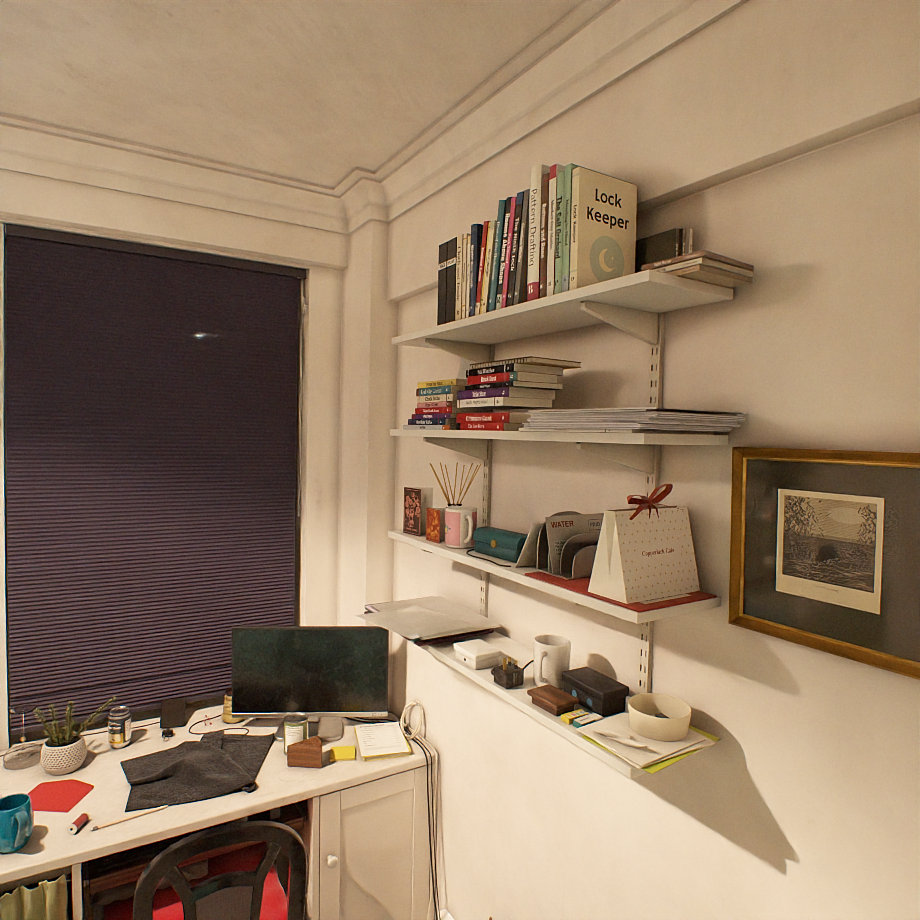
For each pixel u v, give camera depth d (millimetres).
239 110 1659
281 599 2364
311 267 2325
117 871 1539
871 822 907
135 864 1568
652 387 1244
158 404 2107
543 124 1463
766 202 1049
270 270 2266
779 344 1031
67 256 1948
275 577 2344
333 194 2221
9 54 1408
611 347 1355
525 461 1611
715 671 1135
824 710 968
